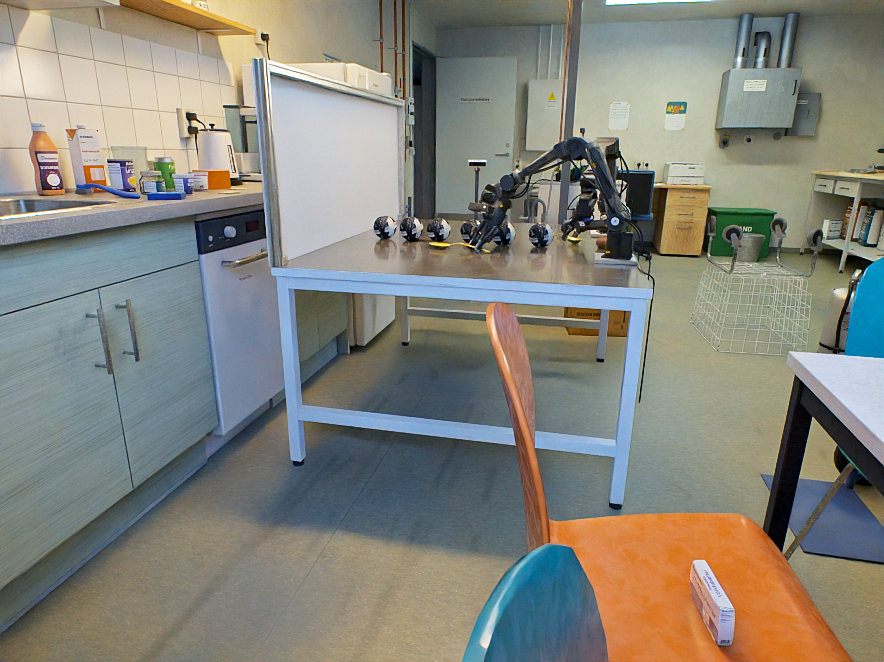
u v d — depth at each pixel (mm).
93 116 2023
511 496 1824
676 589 836
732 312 3971
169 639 1279
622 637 760
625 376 1634
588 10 5625
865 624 1342
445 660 1235
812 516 1340
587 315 3392
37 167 1738
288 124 1812
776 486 1002
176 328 1697
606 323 2932
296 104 1853
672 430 2271
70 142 1863
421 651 1256
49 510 1317
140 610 1358
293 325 1843
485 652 224
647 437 2213
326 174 2115
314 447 2110
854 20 5669
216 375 1902
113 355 1468
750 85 5726
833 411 789
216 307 1867
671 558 896
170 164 1961
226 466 1977
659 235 6210
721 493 1853
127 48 2148
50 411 1299
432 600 1399
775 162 6179
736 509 1771
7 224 1127
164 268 1628
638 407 2472
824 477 1952
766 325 3656
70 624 1316
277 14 3172
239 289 1989
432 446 2127
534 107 6445
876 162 5973
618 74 6269
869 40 5689
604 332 2948
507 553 1565
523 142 6694
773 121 5772
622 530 960
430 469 1973
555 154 1927
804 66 5871
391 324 3608
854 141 5963
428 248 2137
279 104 1749
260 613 1354
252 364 2110
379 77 2981
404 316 3167
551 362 2989
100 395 1437
